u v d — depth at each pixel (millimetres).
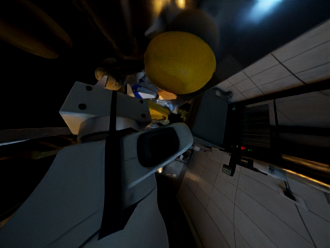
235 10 53
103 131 59
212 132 841
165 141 52
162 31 86
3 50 257
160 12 68
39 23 157
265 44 61
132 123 82
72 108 52
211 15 58
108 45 135
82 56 207
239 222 870
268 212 758
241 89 897
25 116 214
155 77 82
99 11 87
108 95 81
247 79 746
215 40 73
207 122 872
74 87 59
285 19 51
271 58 525
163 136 54
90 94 67
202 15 60
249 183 922
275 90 702
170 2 60
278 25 53
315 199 657
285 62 523
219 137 832
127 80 256
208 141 800
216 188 1270
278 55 504
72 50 196
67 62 301
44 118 238
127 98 98
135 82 249
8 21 167
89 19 101
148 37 99
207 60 63
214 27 64
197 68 64
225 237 923
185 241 1141
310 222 652
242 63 81
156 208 54
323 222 633
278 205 733
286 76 585
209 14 58
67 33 144
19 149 271
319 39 440
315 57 487
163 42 60
